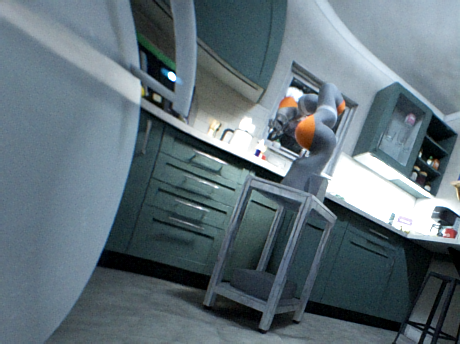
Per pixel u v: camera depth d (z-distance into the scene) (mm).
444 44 2129
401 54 2366
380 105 2487
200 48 1734
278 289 1388
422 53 2279
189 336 1051
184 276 1709
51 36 409
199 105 1920
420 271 2712
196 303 1469
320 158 1553
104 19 503
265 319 1403
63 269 507
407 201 3133
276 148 2280
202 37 1655
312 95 1790
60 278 514
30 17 391
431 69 2427
